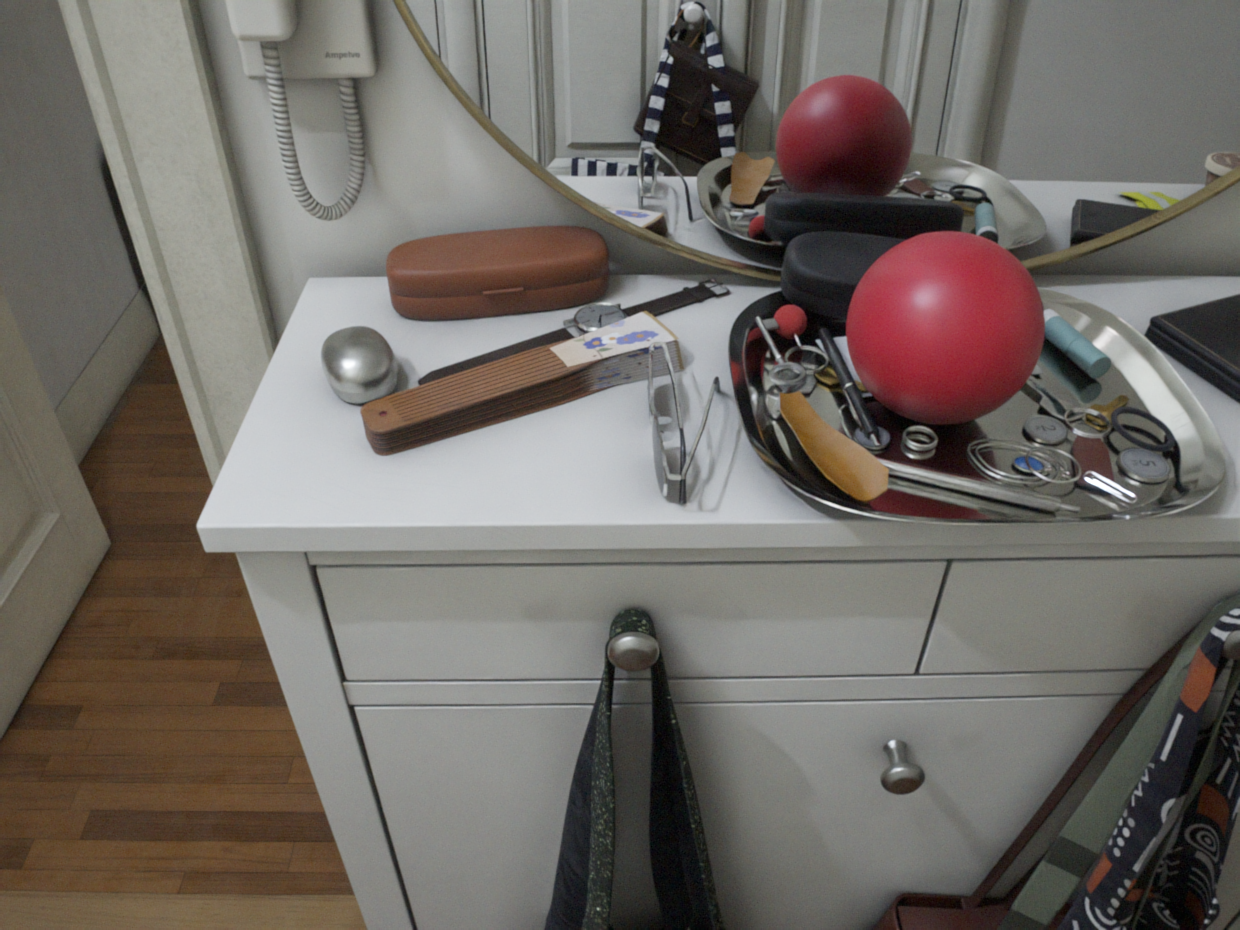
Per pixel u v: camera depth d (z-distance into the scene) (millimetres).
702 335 727
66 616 2160
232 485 598
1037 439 626
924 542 587
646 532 578
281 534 575
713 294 767
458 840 814
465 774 754
